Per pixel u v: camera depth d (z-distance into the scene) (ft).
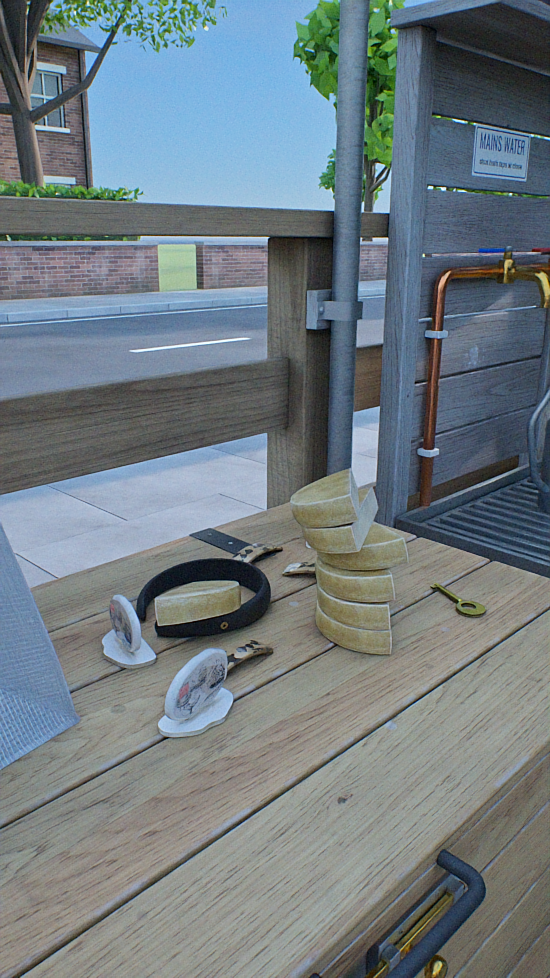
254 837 1.809
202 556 3.395
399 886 1.701
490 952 2.517
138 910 1.611
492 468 6.084
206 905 1.624
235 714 2.274
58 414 3.242
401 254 4.189
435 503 4.873
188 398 3.724
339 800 1.929
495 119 4.544
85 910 1.610
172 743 2.142
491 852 2.322
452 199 4.418
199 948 1.526
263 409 4.107
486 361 5.097
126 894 1.655
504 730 2.208
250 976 1.469
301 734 2.184
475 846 2.221
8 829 1.828
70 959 1.501
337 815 1.879
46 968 1.482
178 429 3.723
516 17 3.698
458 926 1.637
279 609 2.917
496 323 5.079
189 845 1.783
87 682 2.440
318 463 4.361
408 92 3.949
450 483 5.673
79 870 1.711
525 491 5.390
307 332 4.053
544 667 2.534
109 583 3.125
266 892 1.657
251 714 2.274
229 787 1.972
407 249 4.157
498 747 2.134
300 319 4.046
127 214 3.062
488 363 5.121
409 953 1.560
